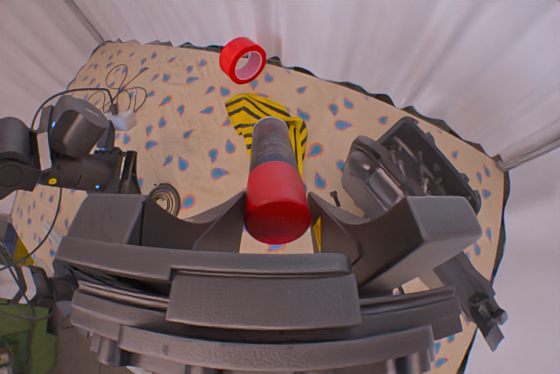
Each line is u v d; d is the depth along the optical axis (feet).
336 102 1.632
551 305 0.593
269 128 0.679
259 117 1.567
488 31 0.692
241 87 1.710
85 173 0.746
